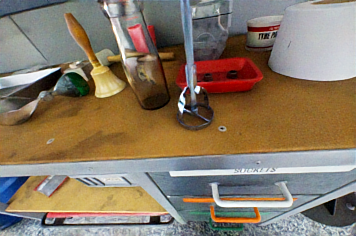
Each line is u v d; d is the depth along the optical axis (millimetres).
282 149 142
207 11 253
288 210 447
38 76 453
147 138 184
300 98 199
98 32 572
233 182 271
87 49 260
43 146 205
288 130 159
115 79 311
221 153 151
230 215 537
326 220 689
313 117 168
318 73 219
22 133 242
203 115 203
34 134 233
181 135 179
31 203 693
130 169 182
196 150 157
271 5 491
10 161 191
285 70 250
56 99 336
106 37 585
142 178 266
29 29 572
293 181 257
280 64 255
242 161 155
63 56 651
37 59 666
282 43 240
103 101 289
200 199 369
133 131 200
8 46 625
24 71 536
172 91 275
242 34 563
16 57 662
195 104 181
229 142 159
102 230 813
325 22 182
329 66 207
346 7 164
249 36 373
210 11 252
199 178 261
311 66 218
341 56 194
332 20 177
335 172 222
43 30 573
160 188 315
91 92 336
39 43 611
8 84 470
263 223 654
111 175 571
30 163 186
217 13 251
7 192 830
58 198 691
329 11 175
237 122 181
